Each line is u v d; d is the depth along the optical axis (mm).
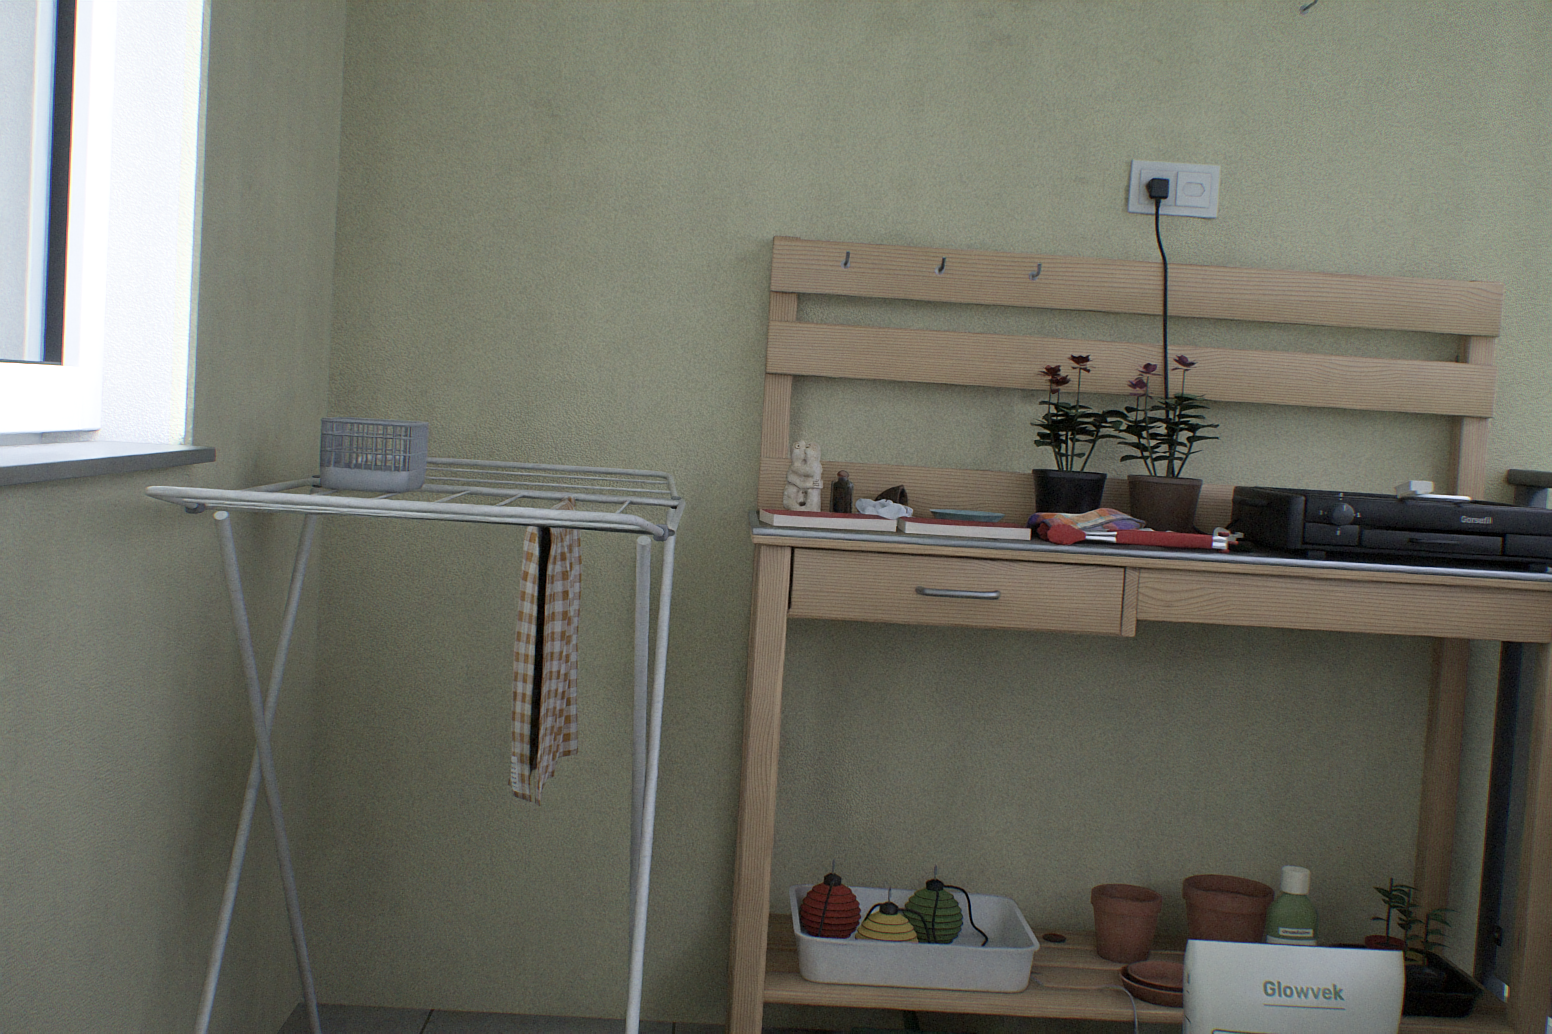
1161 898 2879
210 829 2426
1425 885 3016
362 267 2971
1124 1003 2666
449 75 2956
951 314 2998
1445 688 2997
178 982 2318
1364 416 3023
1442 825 3011
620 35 2958
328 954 3038
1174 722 3047
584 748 3027
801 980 2681
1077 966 2844
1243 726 3050
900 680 3032
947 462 3012
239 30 2337
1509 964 2962
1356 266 3008
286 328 2678
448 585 3005
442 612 3008
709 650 3022
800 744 3035
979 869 3054
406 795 3025
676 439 3000
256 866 2691
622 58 2961
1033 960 2851
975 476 2942
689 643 3020
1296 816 3061
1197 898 2861
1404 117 2995
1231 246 3001
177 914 2296
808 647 3025
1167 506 2825
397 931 3038
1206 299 2934
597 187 2972
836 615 2584
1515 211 3009
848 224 2985
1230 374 2942
